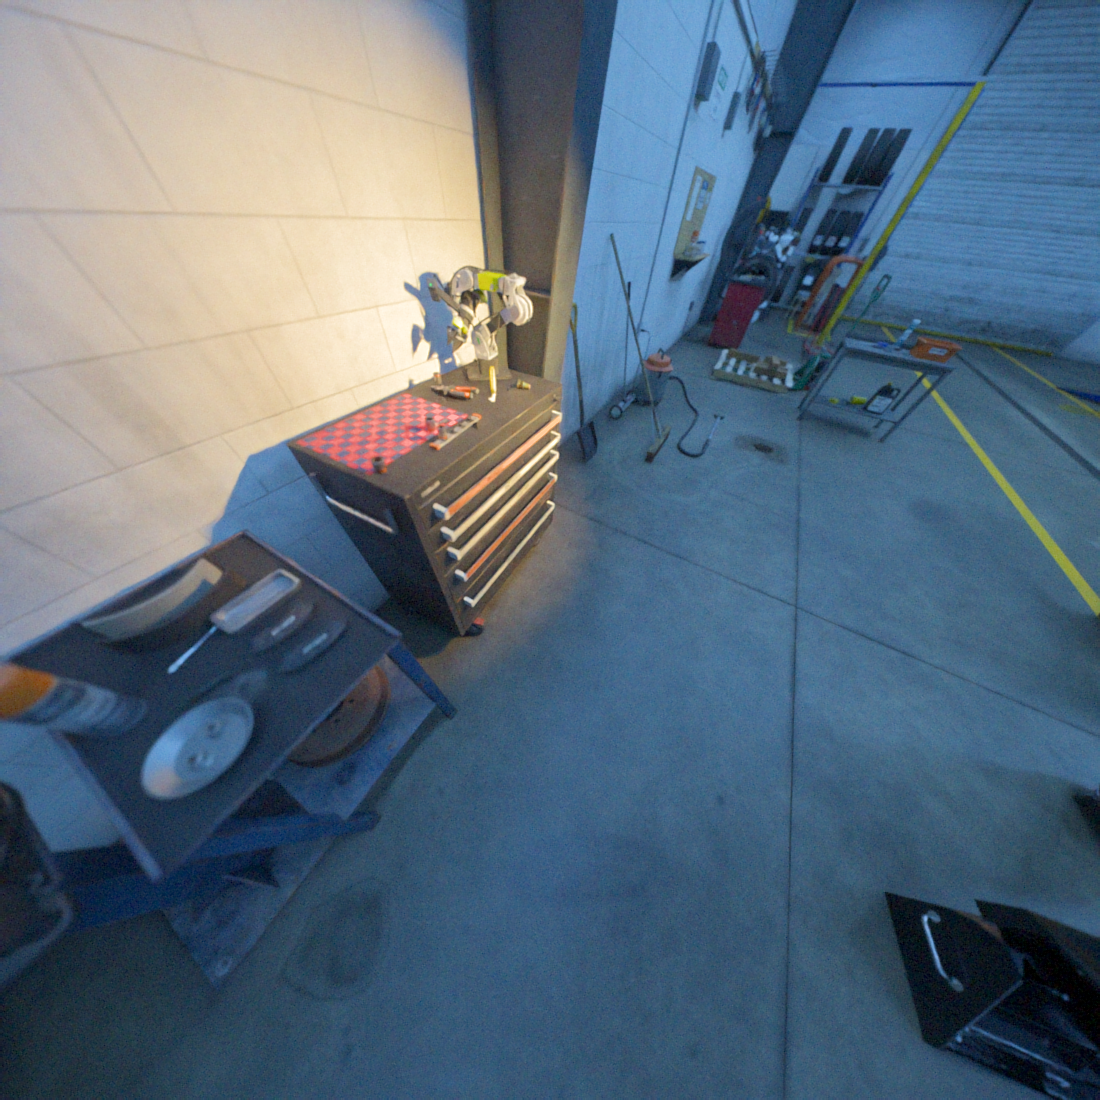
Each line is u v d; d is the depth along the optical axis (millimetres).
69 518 670
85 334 598
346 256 899
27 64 468
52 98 491
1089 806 1268
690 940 958
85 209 549
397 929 931
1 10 441
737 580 1925
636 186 2126
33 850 512
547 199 1142
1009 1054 821
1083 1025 763
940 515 2536
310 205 792
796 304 7612
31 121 485
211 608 692
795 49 4055
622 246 2305
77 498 668
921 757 1343
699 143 2748
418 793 1143
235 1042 793
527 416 1130
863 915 1020
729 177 4025
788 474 2784
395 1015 835
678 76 2015
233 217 694
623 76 1578
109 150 546
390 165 901
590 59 877
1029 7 4781
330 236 850
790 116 4380
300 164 748
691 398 3770
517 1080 786
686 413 3477
